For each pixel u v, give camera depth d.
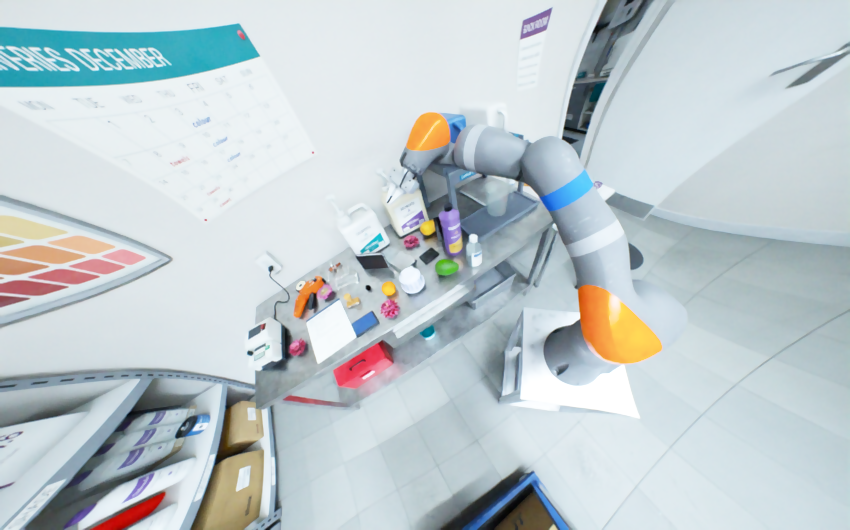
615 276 0.332
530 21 0.752
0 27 0.383
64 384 0.738
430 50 0.668
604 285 0.346
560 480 0.864
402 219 0.983
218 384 1.195
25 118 0.429
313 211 0.911
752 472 0.793
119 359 0.816
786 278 1.175
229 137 0.559
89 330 0.700
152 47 0.421
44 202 0.494
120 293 0.665
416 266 0.918
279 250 0.938
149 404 1.058
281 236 0.901
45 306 0.601
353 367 1.201
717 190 1.371
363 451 1.194
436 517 0.896
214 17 0.429
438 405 1.289
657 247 1.501
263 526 0.957
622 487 0.807
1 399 0.744
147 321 0.768
